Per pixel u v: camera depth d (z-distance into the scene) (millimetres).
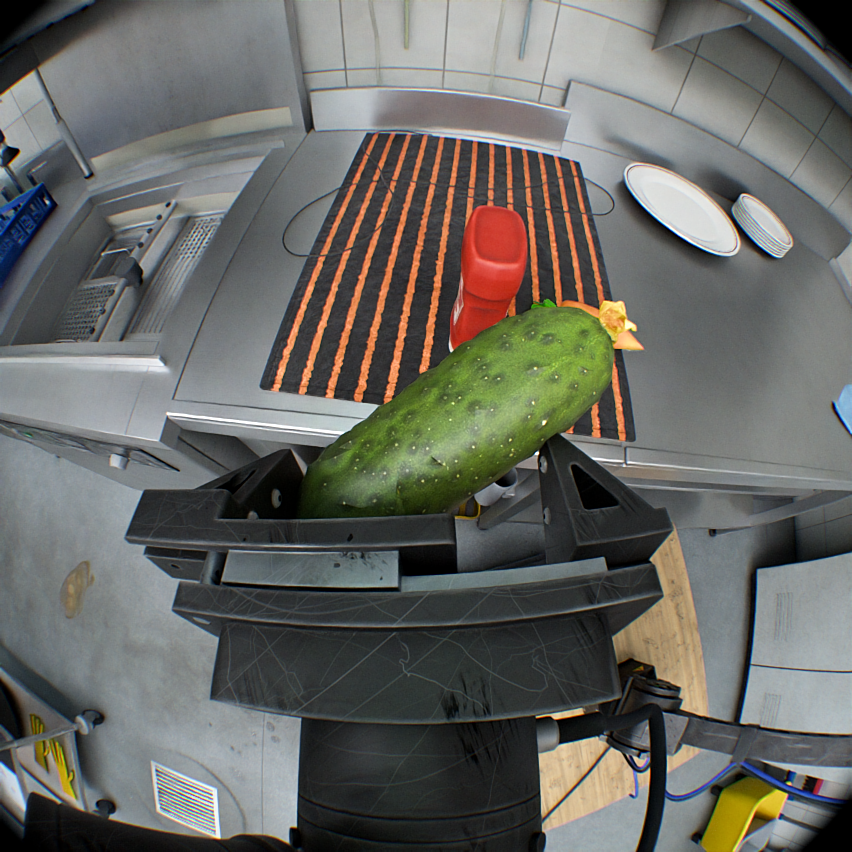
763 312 483
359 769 51
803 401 421
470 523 1222
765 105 350
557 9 355
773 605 905
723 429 398
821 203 478
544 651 61
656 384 417
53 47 212
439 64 520
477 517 1229
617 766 389
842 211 449
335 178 547
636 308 459
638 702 304
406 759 51
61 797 510
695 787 789
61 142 522
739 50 267
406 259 469
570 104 544
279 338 424
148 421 389
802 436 398
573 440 383
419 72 542
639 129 549
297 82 504
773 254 534
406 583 78
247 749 913
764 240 523
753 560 1148
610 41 389
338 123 600
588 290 460
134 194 626
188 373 411
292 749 929
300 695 58
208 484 108
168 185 625
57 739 643
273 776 880
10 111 330
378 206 511
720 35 261
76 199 605
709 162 552
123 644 1008
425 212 506
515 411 116
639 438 392
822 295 538
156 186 621
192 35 351
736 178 555
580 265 477
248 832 761
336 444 133
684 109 470
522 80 529
